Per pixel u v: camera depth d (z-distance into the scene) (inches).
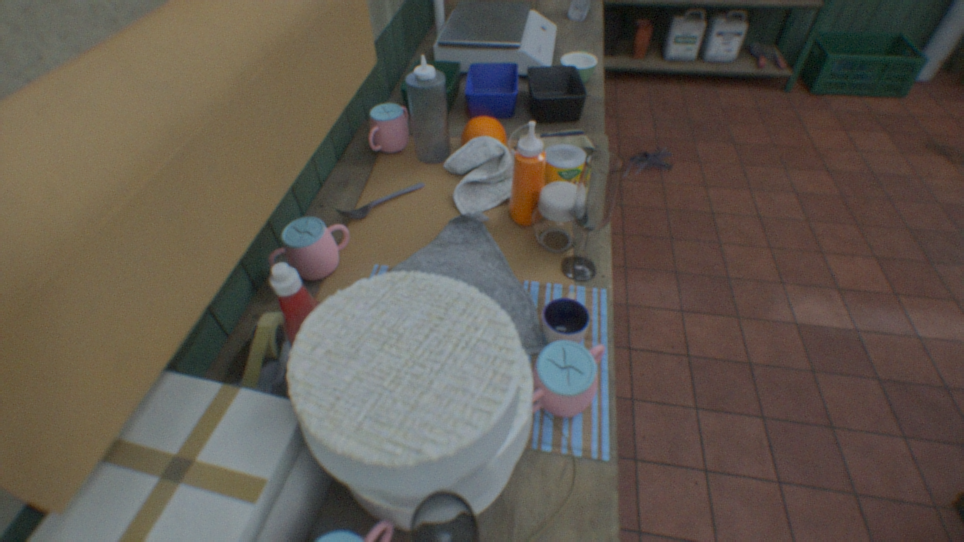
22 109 12.83
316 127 24.38
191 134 16.16
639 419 60.90
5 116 12.58
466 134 40.55
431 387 17.21
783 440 58.39
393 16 51.84
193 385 20.22
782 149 99.66
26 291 11.49
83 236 12.76
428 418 16.38
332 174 40.55
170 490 17.28
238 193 18.83
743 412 61.01
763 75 113.87
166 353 15.99
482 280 29.62
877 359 65.45
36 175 12.04
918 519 52.00
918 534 51.03
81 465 13.33
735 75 114.98
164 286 15.61
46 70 17.61
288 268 20.86
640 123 108.59
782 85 118.00
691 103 113.76
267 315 26.90
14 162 11.86
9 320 11.13
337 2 25.23
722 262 78.70
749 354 66.74
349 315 19.61
